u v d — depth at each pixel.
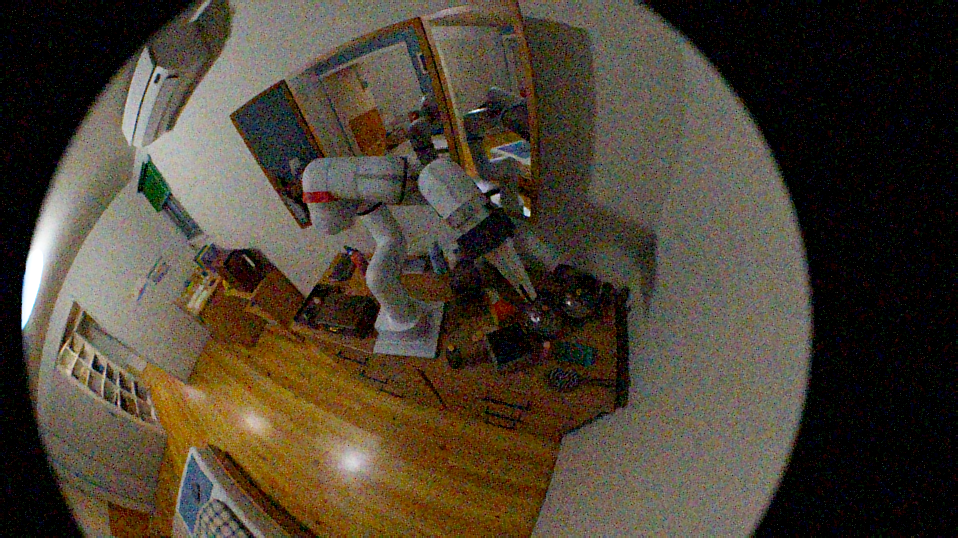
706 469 0.135
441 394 0.996
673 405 0.302
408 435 1.375
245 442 1.597
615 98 0.238
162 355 1.899
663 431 0.310
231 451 1.578
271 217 1.074
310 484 1.323
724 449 0.111
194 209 1.220
